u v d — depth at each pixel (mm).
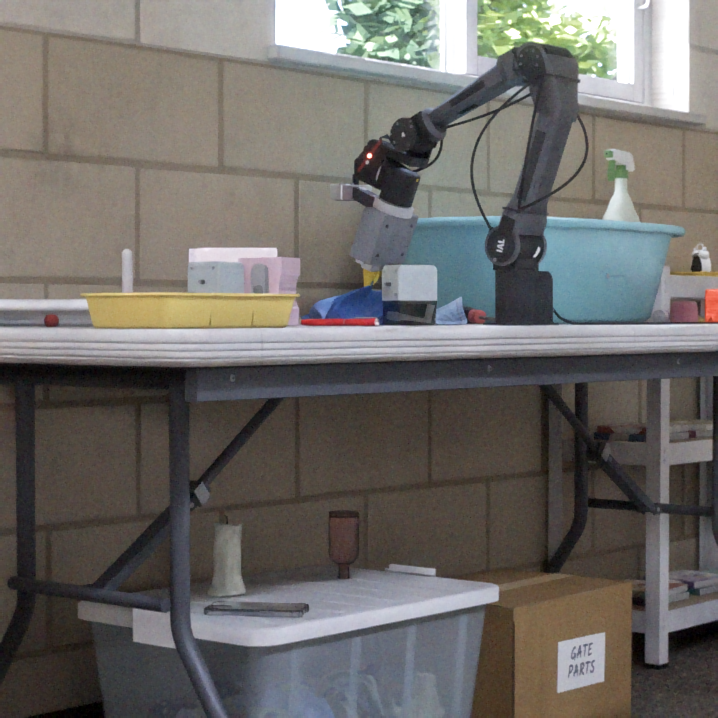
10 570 2983
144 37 3186
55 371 2617
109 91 3128
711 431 4220
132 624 2734
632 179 4389
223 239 3344
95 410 3117
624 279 3515
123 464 3167
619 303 3519
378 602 2858
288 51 3413
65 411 3067
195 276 2751
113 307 2353
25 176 2993
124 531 3172
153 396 3220
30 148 2999
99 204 3116
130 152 3167
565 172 4172
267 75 3424
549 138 2809
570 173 4188
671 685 3775
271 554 3454
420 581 3083
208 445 3322
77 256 3081
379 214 2992
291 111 3476
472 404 3921
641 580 4227
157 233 3219
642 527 4447
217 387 2278
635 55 4592
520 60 2818
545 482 4134
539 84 2786
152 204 3209
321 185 3543
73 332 2324
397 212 3007
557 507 4100
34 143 3006
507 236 2841
